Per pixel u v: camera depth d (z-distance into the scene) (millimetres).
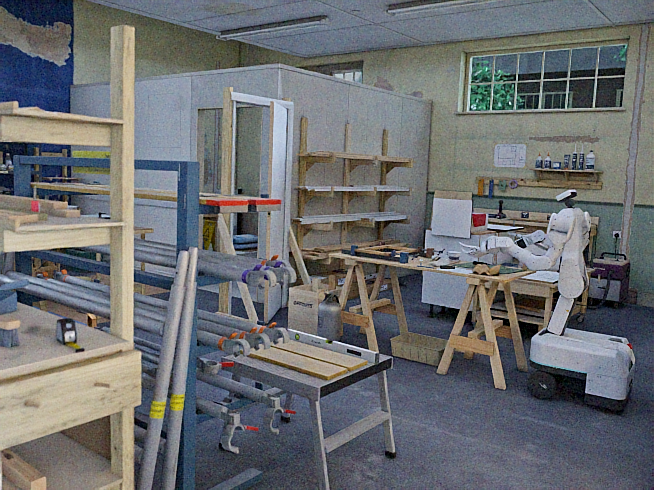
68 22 8196
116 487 1795
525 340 5291
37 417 1522
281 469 2841
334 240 6999
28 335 1733
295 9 6878
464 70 8300
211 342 2339
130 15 8931
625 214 7055
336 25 7557
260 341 4934
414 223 8446
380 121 7503
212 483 2688
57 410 1564
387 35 7990
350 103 6970
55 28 8063
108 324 5254
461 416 3557
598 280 6801
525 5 6325
